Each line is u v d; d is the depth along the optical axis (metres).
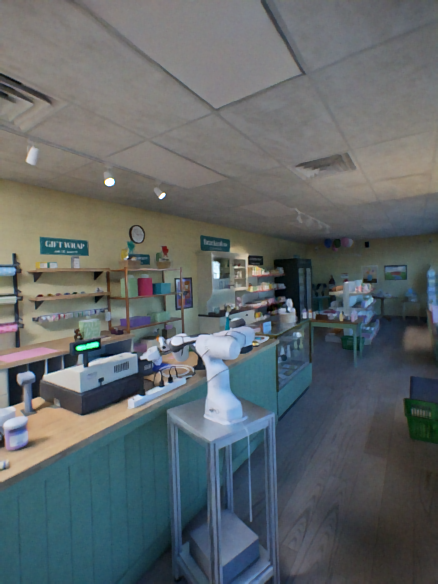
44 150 2.393
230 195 3.971
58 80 1.561
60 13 1.174
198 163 2.791
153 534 1.633
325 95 1.771
